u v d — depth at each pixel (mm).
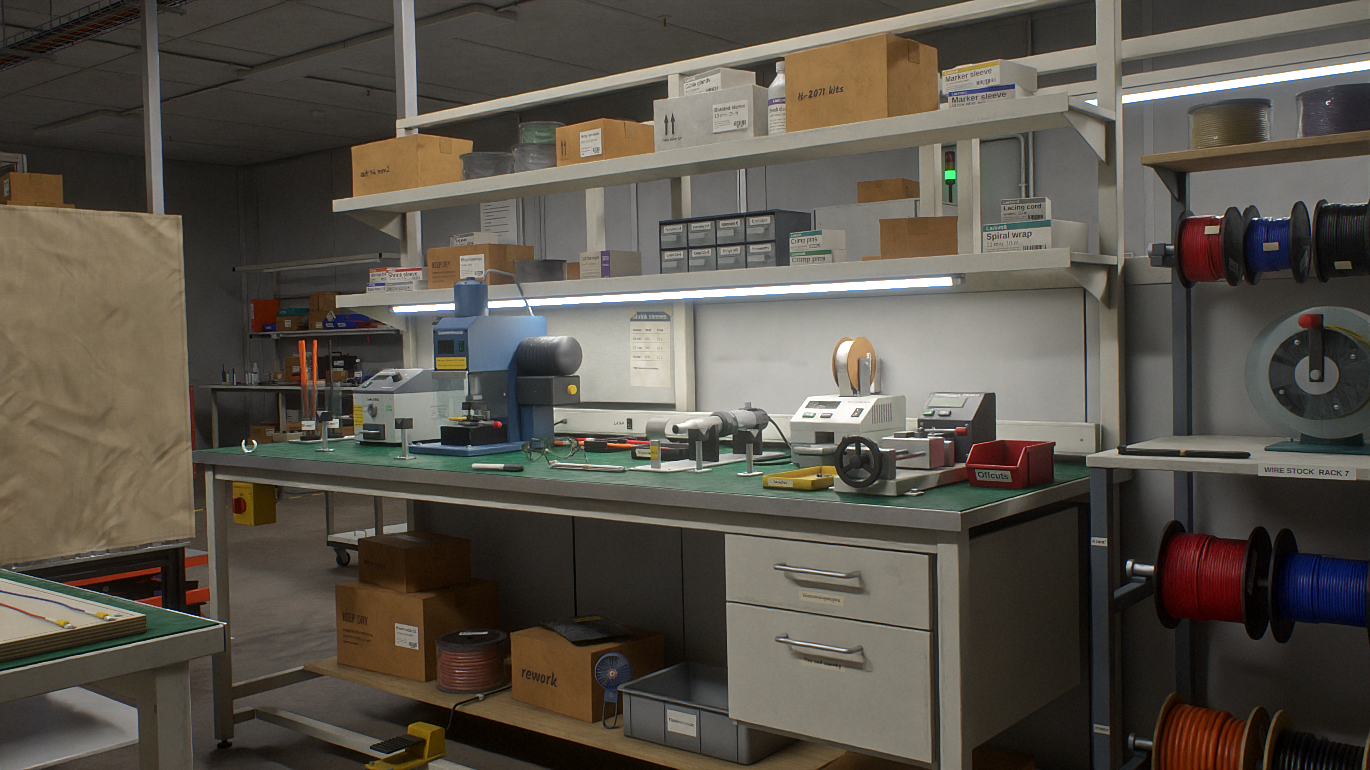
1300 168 6310
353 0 6583
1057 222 2449
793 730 2265
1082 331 2665
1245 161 2318
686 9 6922
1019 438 2681
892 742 2133
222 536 3517
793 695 2262
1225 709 2508
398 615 3532
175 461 2904
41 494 2668
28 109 9340
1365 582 2022
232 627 5038
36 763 2740
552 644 3169
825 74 2718
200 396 12226
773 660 2288
